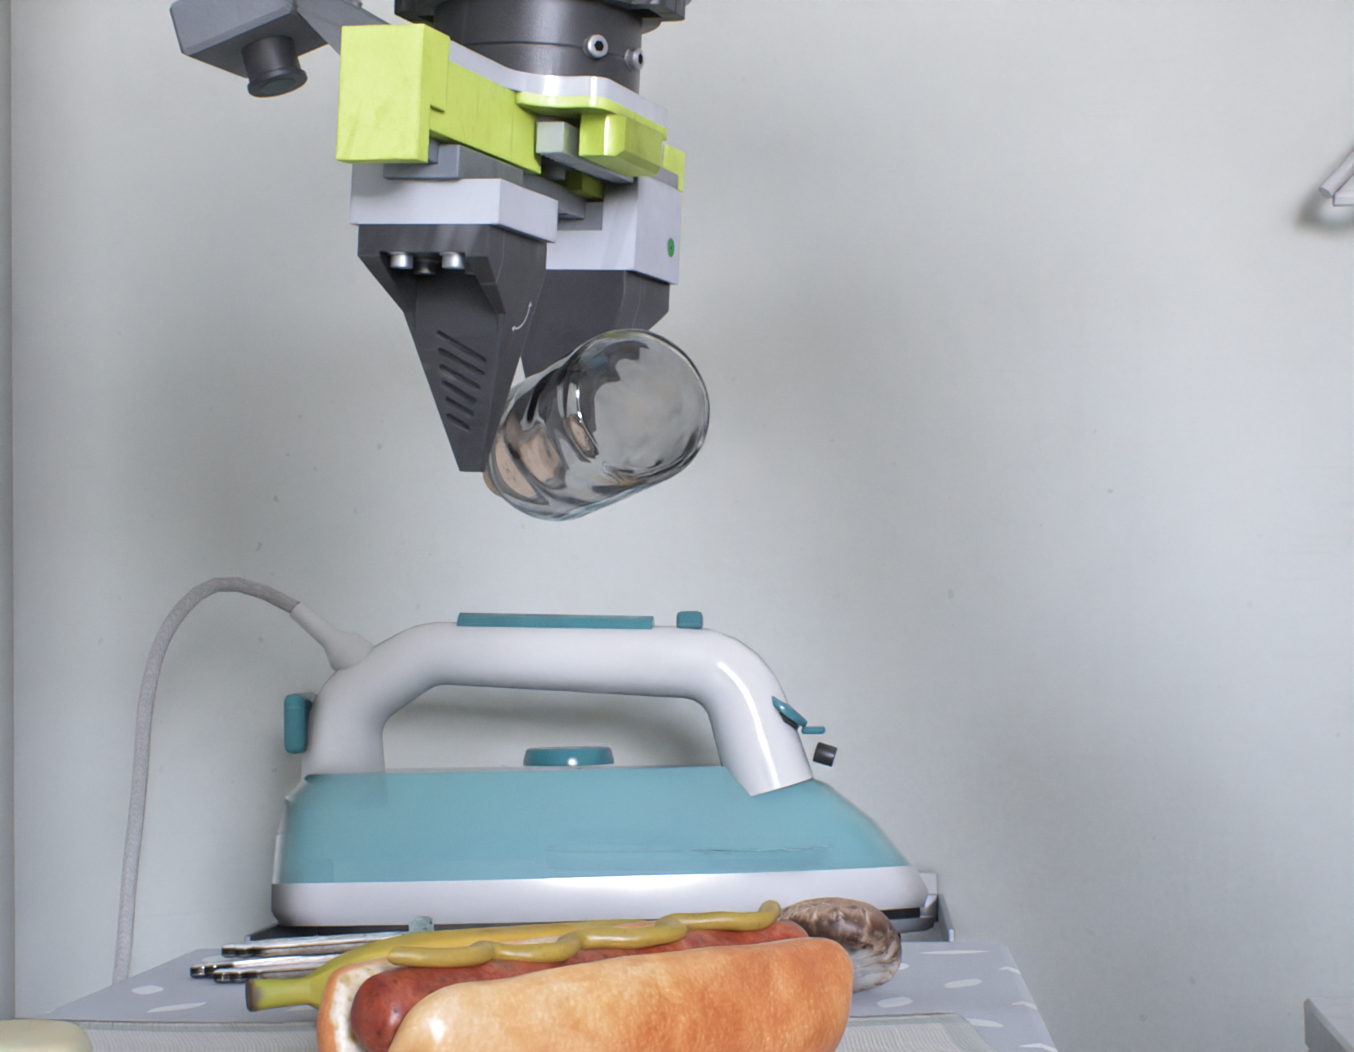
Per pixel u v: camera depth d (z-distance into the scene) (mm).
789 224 1312
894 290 1306
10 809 1323
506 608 1313
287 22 694
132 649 1329
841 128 1312
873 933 859
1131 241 1297
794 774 1141
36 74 1350
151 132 1343
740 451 1308
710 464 1309
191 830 1321
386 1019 587
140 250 1340
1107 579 1288
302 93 1337
